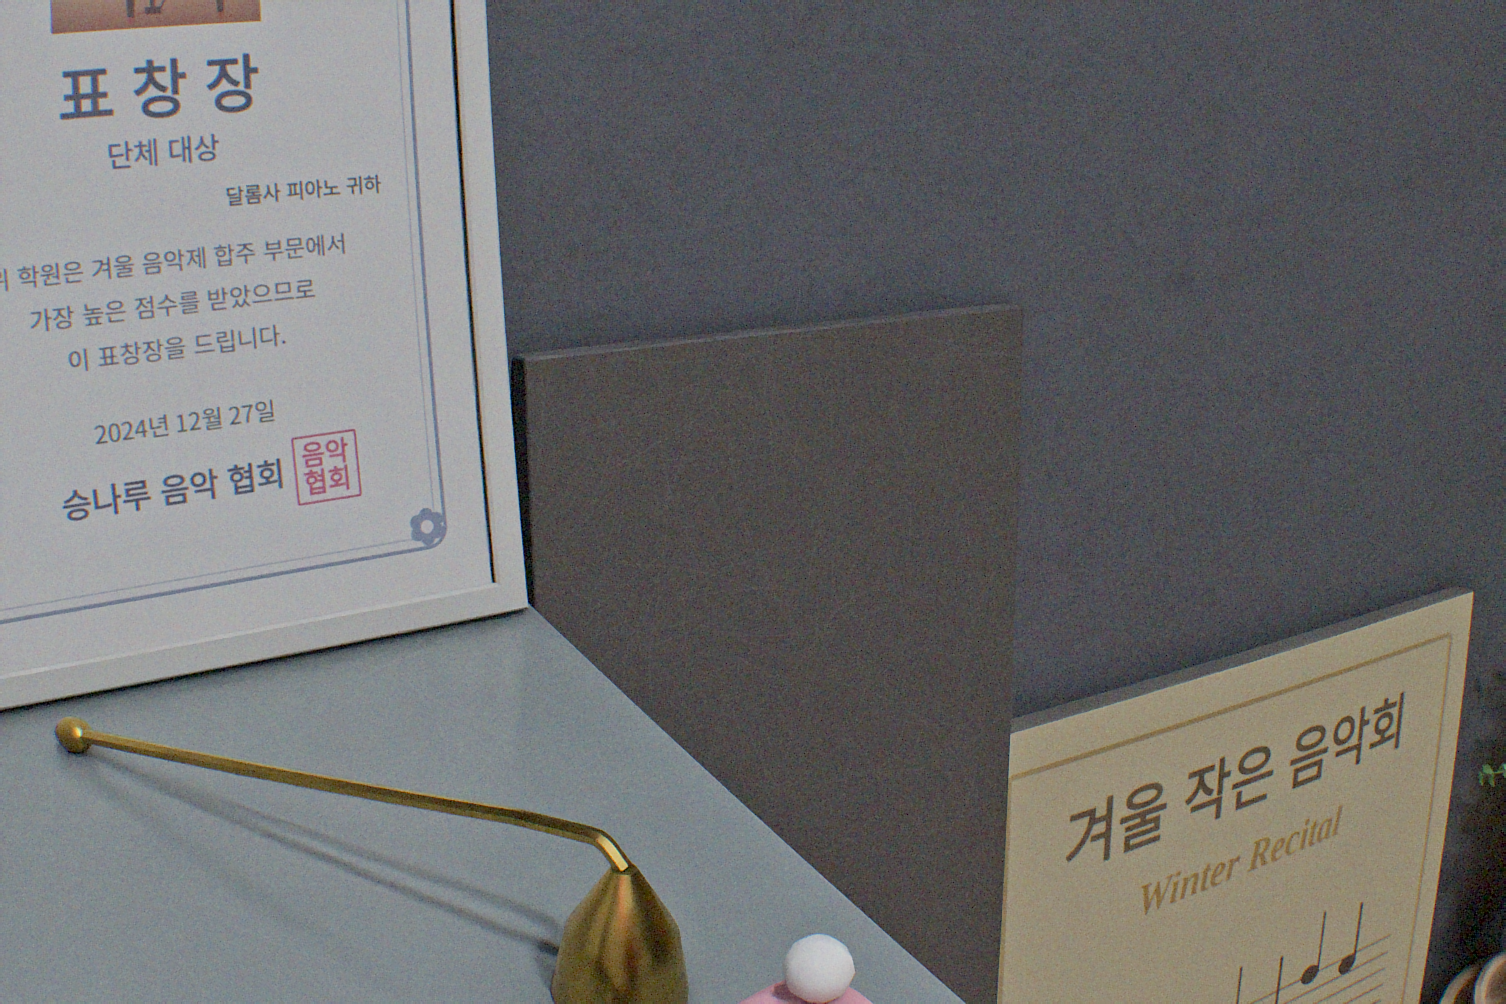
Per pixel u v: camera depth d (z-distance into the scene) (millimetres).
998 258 765
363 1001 385
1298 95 838
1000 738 812
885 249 729
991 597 790
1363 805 1044
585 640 677
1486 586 1108
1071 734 882
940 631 777
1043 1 729
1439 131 913
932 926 813
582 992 385
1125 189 794
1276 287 878
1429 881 1110
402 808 465
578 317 659
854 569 743
